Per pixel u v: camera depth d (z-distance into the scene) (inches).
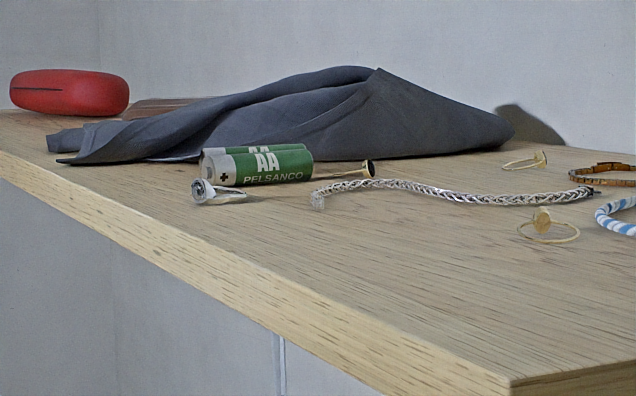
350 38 35.96
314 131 23.54
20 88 40.40
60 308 64.13
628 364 9.52
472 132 25.21
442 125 24.93
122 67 59.59
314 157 24.10
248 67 43.84
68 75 38.97
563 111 26.54
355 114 23.73
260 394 45.50
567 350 9.82
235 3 44.52
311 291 12.38
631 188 19.36
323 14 37.56
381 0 33.95
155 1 53.64
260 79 42.86
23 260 63.00
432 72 31.66
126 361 63.65
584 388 9.36
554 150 25.54
